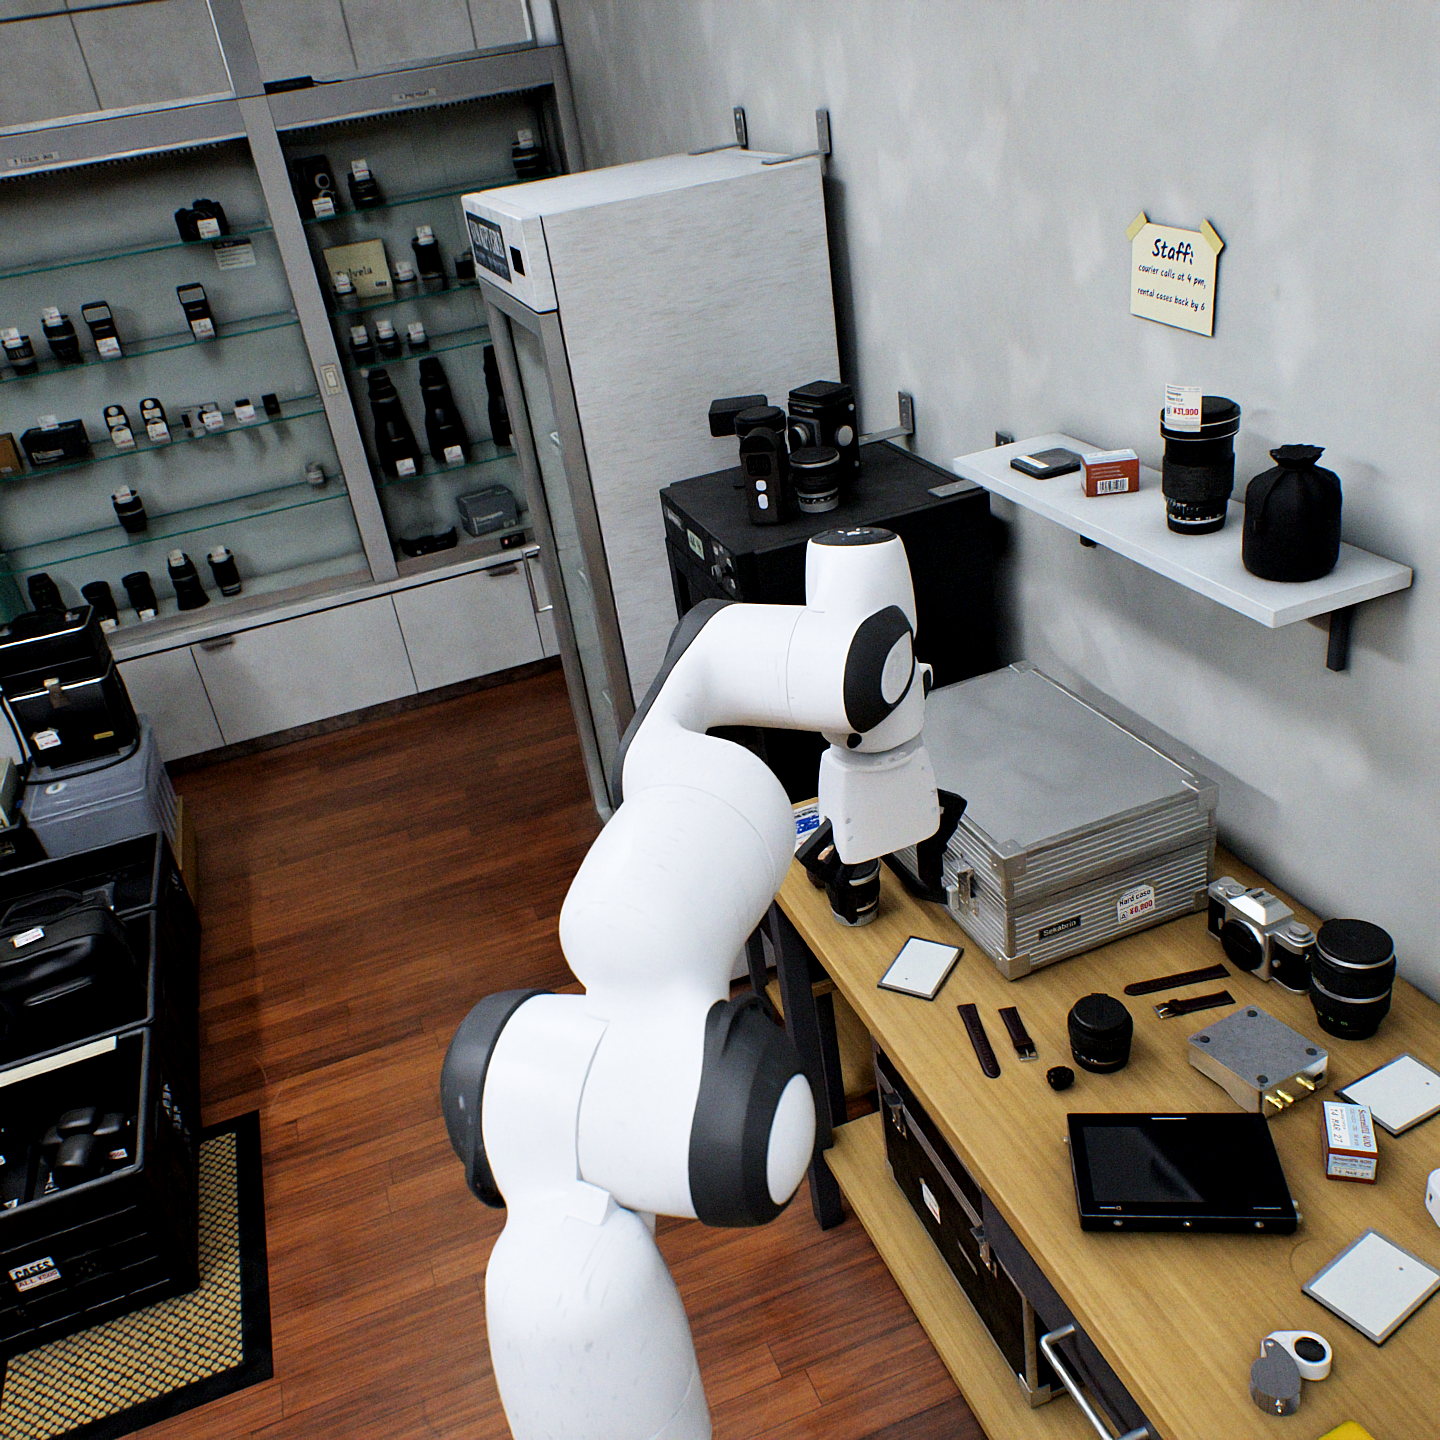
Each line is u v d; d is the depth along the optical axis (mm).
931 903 1709
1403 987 1458
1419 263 1194
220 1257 2414
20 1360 2283
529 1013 758
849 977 1605
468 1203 2442
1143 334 1592
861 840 1151
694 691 976
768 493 1928
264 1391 2161
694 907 730
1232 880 1545
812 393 2012
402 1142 2605
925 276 2062
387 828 3681
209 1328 2280
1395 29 1153
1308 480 1264
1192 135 1421
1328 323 1313
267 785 4014
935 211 1978
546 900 3259
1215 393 1499
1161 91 1448
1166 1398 1091
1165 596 1697
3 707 3309
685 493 2143
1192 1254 1204
